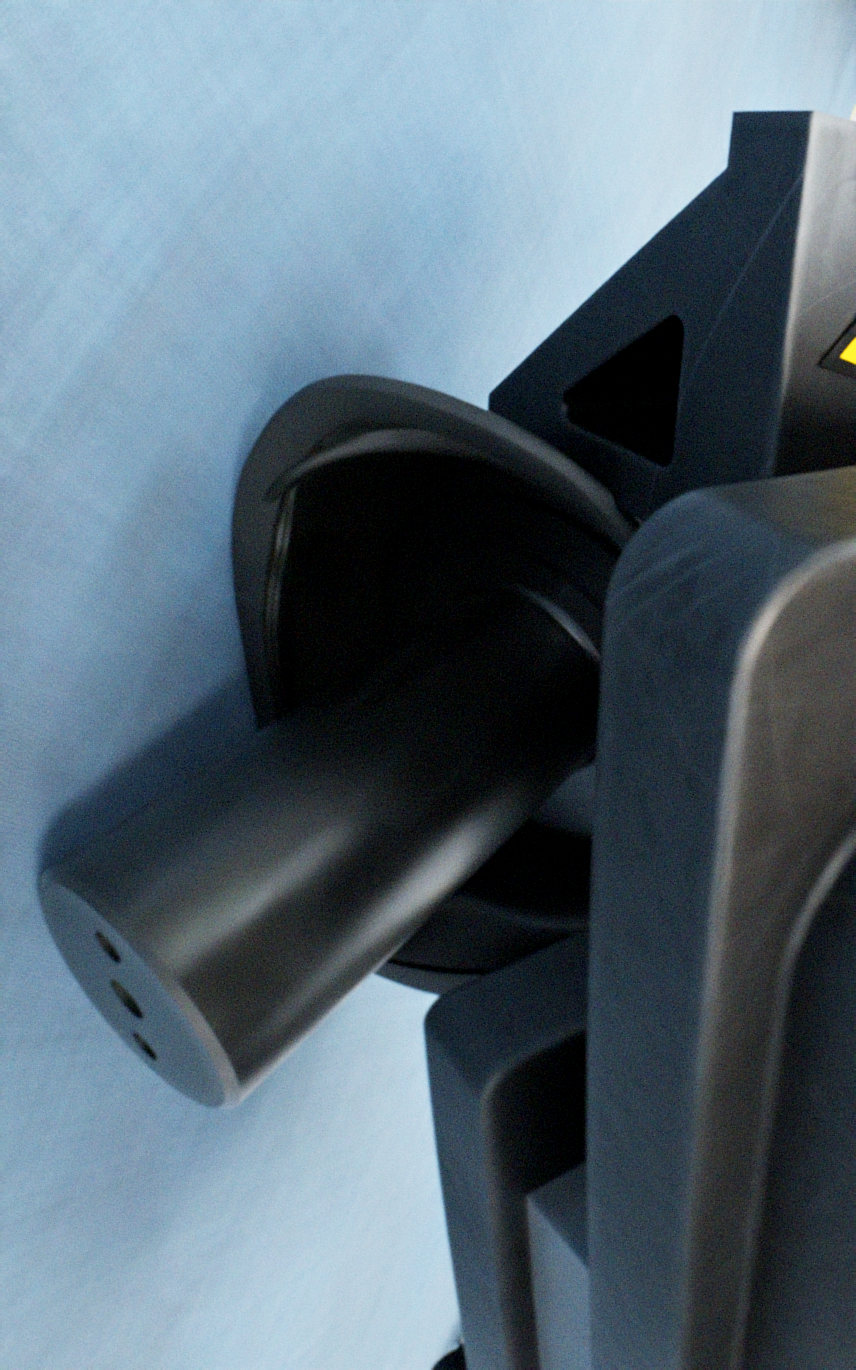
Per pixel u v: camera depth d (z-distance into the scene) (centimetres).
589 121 14.8
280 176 7.9
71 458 6.1
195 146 6.8
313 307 8.9
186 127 6.6
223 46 6.8
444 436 7.6
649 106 17.5
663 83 18.0
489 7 10.8
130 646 7.0
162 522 7.2
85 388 6.1
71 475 6.1
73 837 6.5
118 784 7.0
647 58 16.7
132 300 6.5
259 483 7.9
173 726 7.7
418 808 7.6
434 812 7.7
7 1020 5.7
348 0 8.2
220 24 6.7
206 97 6.7
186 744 8.0
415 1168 15.7
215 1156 8.7
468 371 12.7
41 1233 6.0
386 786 7.5
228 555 8.2
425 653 9.0
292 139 7.9
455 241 11.5
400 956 10.6
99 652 6.7
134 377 6.6
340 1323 12.6
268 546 8.1
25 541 5.8
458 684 8.7
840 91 42.9
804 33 30.9
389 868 7.1
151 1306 7.5
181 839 6.1
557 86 13.3
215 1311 8.7
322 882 6.6
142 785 7.4
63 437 6.0
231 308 7.6
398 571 11.1
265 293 8.1
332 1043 11.7
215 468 7.8
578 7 13.3
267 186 7.7
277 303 8.3
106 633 6.7
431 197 10.6
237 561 8.2
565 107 13.8
